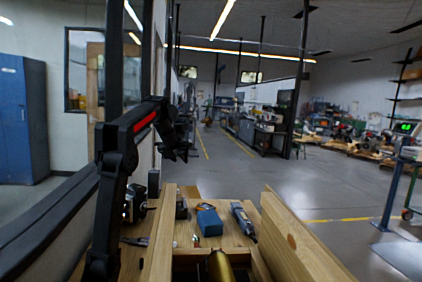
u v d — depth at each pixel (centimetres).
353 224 272.1
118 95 119.2
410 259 212.0
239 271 58.9
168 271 30.5
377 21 721.2
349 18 711.3
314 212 300.9
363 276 185.2
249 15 806.2
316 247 37.8
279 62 1595.1
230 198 323.9
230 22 901.6
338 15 703.0
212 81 1565.0
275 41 1133.8
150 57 213.4
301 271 43.7
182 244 81.0
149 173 122.8
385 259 208.7
